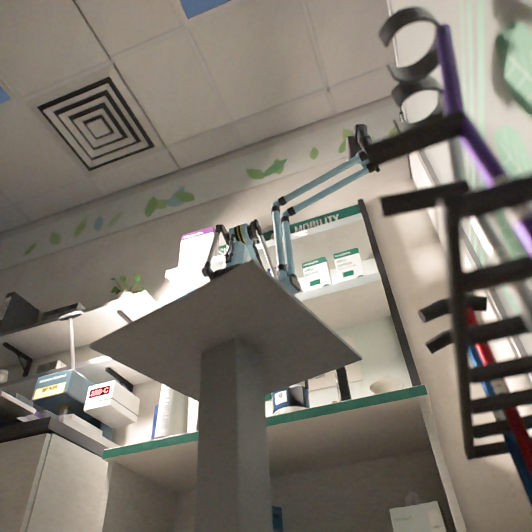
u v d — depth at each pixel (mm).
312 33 2459
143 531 1395
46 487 1210
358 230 1863
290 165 2656
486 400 704
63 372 1677
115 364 1895
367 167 1125
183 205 2784
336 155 2562
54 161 2979
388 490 1398
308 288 1730
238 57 2537
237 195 2664
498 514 1283
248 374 960
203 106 2745
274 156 2771
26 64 2504
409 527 1026
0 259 3156
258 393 960
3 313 2370
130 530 1340
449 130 541
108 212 3043
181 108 2747
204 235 2135
